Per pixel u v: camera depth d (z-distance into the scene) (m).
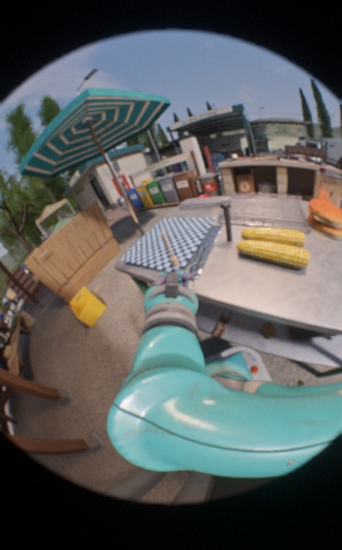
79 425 0.461
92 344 1.102
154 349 0.092
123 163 5.631
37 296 2.579
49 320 1.622
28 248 6.474
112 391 0.722
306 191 1.367
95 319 1.300
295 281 0.221
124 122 1.270
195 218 0.572
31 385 0.421
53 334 1.357
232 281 0.289
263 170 1.691
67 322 1.449
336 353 0.236
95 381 0.802
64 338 1.252
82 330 1.274
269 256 0.262
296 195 1.488
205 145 9.918
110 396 0.690
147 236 0.597
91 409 0.598
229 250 0.363
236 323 0.605
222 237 0.415
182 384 0.057
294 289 0.211
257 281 0.264
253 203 0.523
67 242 1.454
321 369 0.349
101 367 0.899
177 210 0.720
